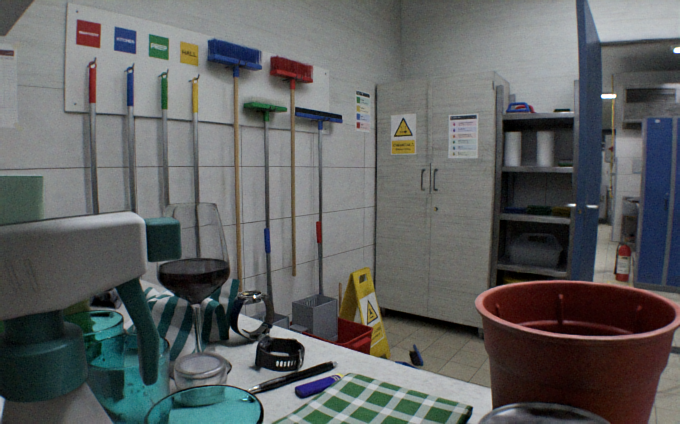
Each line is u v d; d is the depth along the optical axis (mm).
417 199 2999
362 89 2998
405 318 3313
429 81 2837
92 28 1464
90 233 137
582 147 1805
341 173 2864
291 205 2394
